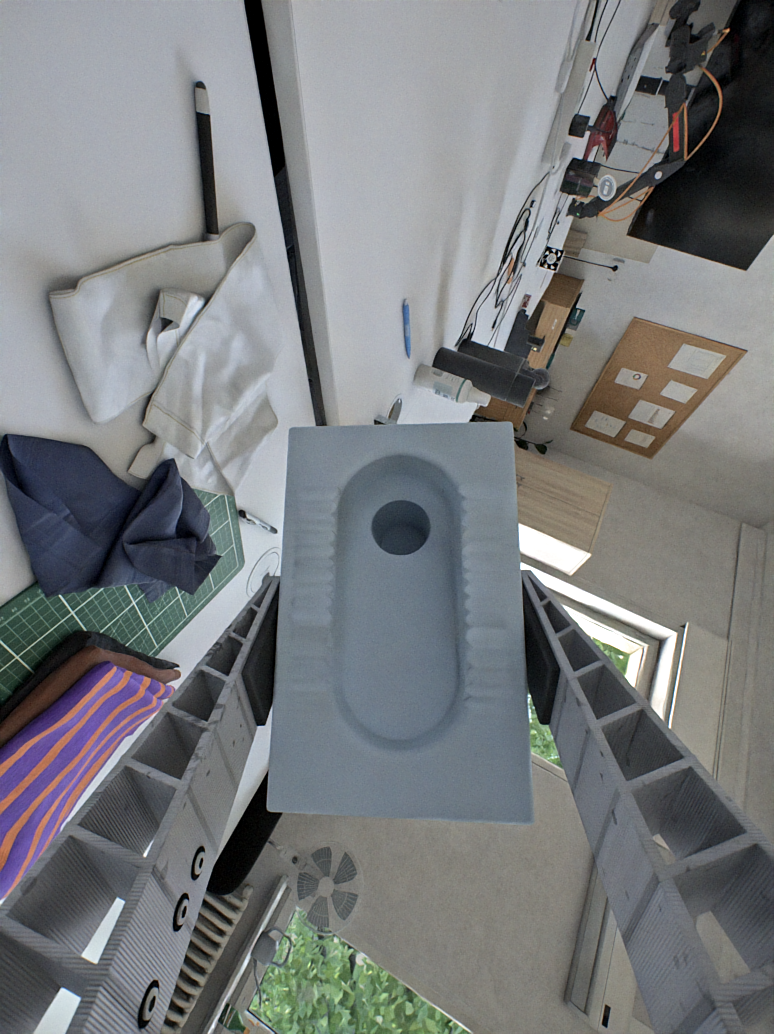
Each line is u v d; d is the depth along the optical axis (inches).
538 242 65.49
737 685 132.52
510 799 3.30
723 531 160.63
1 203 8.98
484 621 3.57
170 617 20.69
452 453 3.91
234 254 14.86
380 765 3.42
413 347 33.05
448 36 19.42
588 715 2.68
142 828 2.73
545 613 3.56
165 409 14.72
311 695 3.57
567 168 56.39
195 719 2.82
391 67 16.78
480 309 50.67
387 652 4.07
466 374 38.71
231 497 21.04
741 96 76.49
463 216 30.79
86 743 17.37
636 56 62.57
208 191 12.79
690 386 133.42
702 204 89.33
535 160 42.09
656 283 117.44
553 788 117.82
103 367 11.89
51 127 9.18
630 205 106.70
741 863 2.11
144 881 2.02
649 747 2.68
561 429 169.42
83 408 12.46
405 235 23.90
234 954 99.88
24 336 10.37
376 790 3.39
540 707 3.33
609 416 154.50
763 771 119.39
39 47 8.51
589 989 93.61
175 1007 92.89
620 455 165.64
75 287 10.92
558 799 116.54
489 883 107.25
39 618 14.03
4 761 14.03
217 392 16.56
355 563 4.41
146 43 10.08
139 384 13.67
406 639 4.10
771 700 128.54
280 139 27.44
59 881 2.19
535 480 149.83
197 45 11.09
